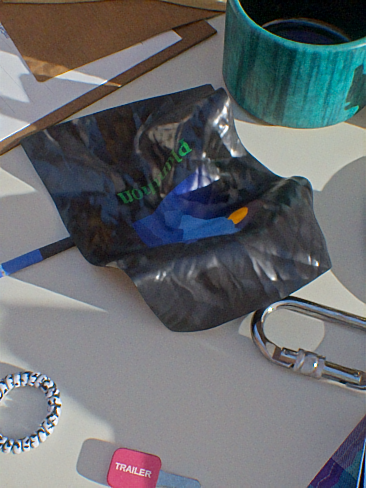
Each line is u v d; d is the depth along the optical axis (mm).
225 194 508
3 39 606
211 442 418
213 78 586
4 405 431
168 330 458
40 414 428
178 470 409
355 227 502
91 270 484
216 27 621
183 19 616
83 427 423
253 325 447
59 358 448
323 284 477
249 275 434
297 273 441
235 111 565
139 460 406
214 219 499
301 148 543
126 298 471
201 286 427
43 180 518
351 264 485
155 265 417
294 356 431
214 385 437
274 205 464
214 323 444
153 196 508
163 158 512
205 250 427
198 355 448
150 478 400
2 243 496
